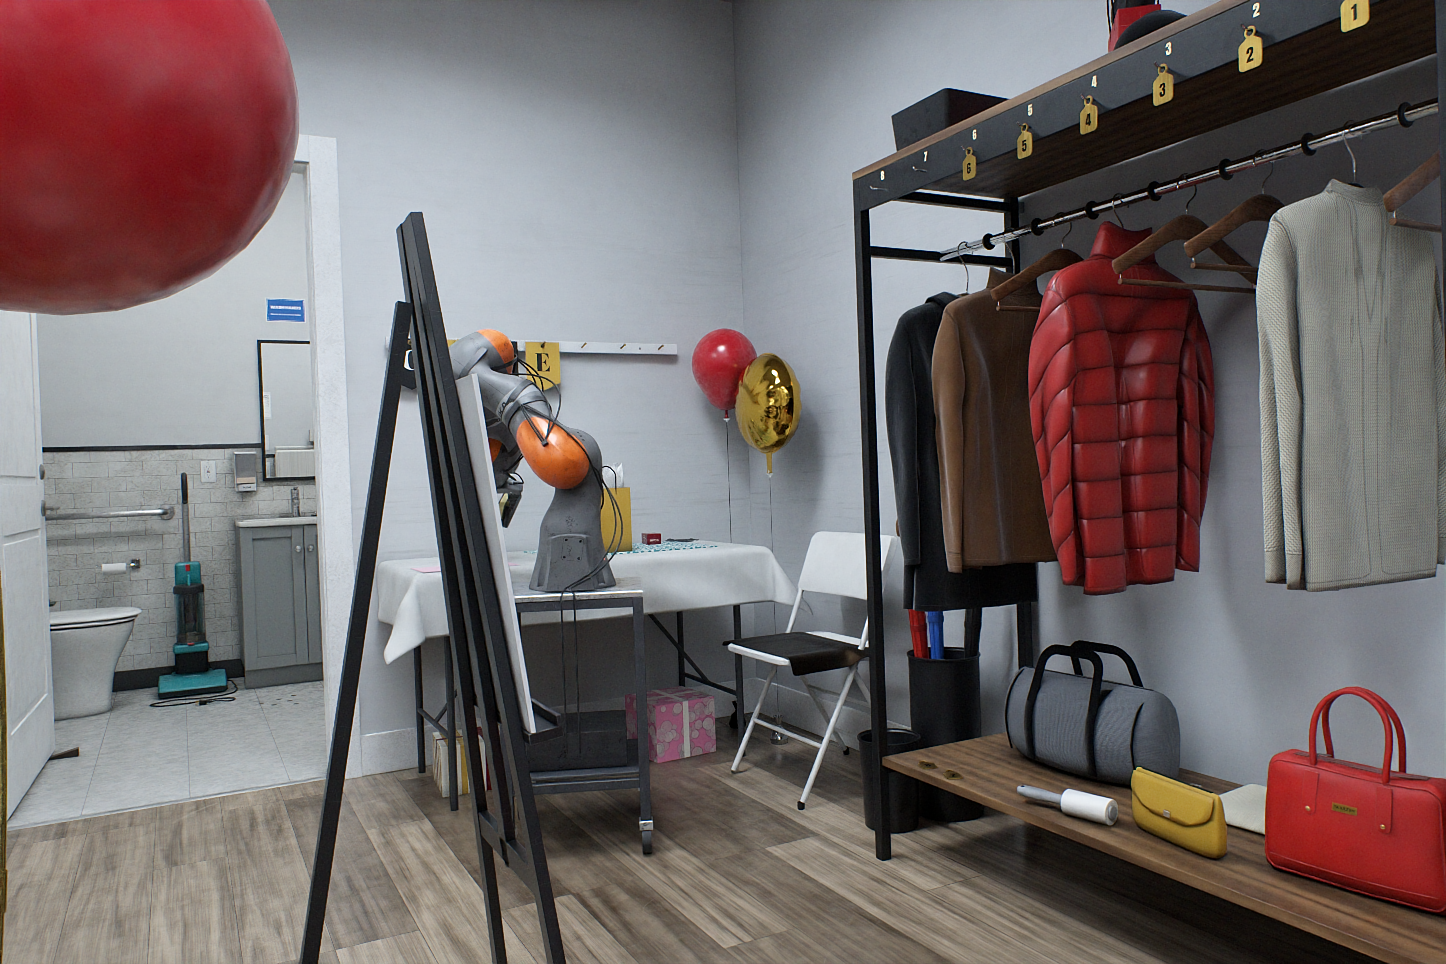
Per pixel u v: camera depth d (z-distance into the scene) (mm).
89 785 3570
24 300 482
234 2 473
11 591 3392
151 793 3450
